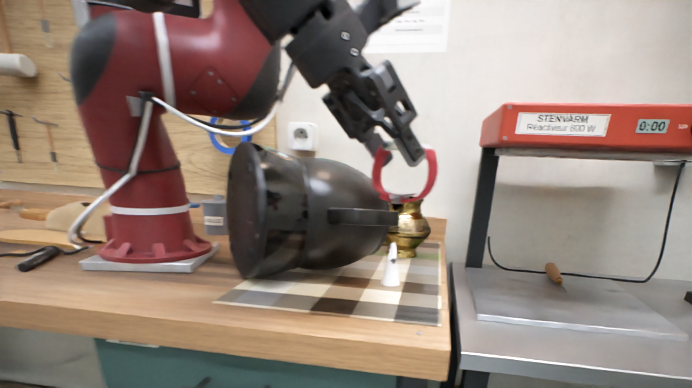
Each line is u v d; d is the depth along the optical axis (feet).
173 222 2.469
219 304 1.954
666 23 2.842
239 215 2.245
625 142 1.990
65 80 3.495
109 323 1.846
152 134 2.234
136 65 1.907
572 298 2.748
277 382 2.013
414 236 2.781
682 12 2.807
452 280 3.256
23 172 4.116
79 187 4.134
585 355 2.036
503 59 3.079
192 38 1.960
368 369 1.694
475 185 3.458
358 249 2.364
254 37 2.048
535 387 4.087
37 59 3.654
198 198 3.950
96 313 1.837
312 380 1.970
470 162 3.396
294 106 3.471
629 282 3.317
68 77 3.665
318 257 2.279
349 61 1.238
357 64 1.249
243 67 2.073
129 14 1.888
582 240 3.474
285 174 2.000
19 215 3.963
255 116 2.319
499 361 1.996
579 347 2.121
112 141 2.147
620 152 2.217
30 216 3.771
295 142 3.456
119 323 1.836
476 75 3.149
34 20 3.531
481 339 2.165
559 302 2.659
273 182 1.946
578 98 3.090
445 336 1.713
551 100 3.125
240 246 2.284
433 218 3.552
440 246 3.354
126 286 2.146
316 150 3.580
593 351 2.083
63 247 2.854
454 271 3.409
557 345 2.133
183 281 2.261
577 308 2.565
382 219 2.122
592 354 2.050
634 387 1.923
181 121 3.634
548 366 1.960
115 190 2.196
